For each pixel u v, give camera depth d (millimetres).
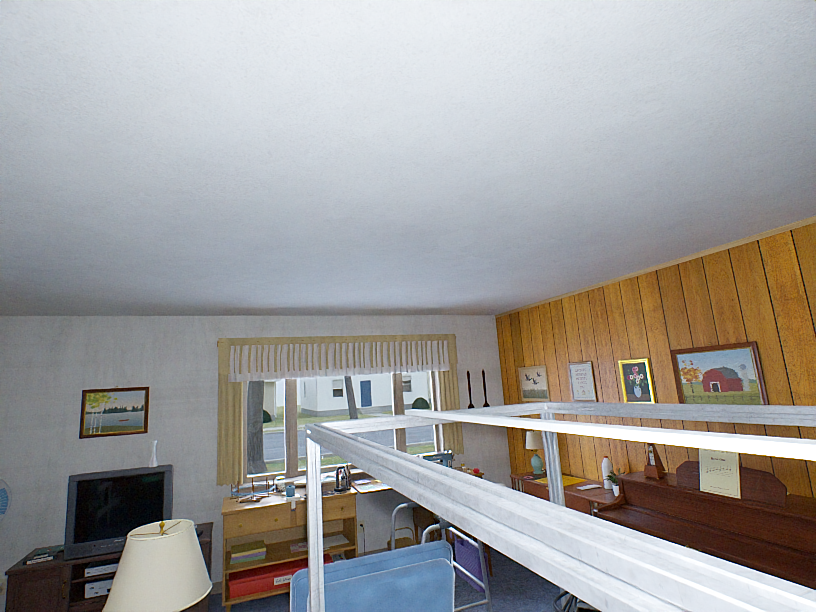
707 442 538
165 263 2419
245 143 1309
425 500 505
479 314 5089
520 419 913
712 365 2807
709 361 2826
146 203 1664
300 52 968
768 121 1362
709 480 2525
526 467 4631
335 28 909
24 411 3440
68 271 2446
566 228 2266
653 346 3224
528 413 1646
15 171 1372
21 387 3463
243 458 4028
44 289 2790
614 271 3321
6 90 1017
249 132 1255
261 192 1638
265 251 2326
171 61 968
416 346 4694
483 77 1088
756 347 2562
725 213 2185
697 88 1179
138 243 2083
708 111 1290
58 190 1515
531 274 3247
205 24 877
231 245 2198
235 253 2327
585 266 3106
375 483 4044
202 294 3211
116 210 1707
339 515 3604
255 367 4059
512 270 3088
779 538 2143
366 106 1173
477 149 1430
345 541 3735
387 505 4327
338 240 2228
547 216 2077
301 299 3614
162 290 3016
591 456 3780
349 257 2532
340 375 4335
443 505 463
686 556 239
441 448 4701
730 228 2435
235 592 3291
